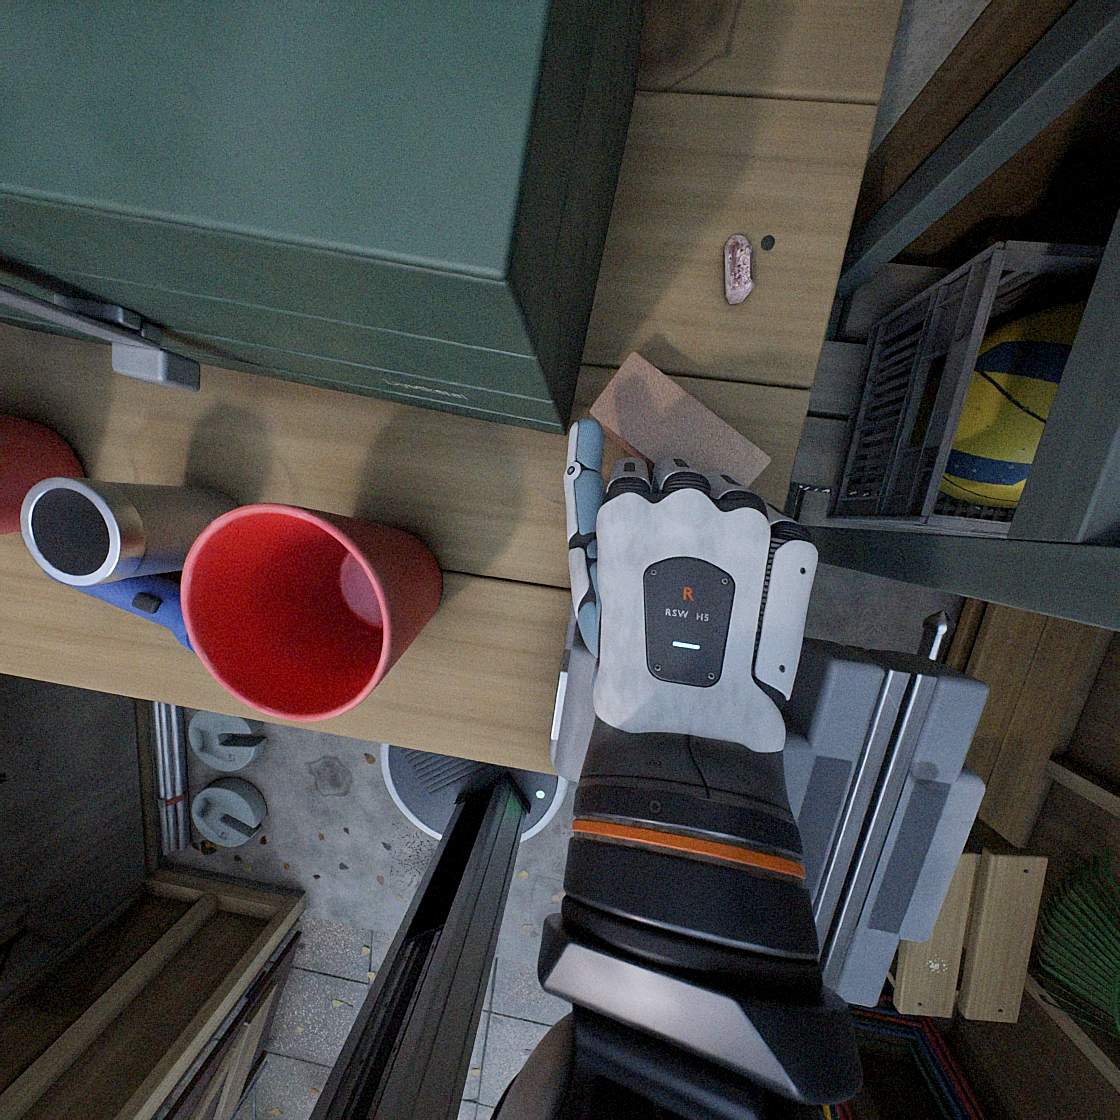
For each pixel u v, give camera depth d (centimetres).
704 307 22.3
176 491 23.7
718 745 10.8
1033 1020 101.5
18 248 11.7
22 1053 101.5
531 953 139.0
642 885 7.9
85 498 21.6
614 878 8.3
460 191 7.5
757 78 20.3
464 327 10.6
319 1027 155.4
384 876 139.3
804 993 7.2
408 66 7.3
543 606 26.2
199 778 139.6
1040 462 24.0
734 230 21.6
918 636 108.5
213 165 7.9
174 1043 102.4
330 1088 49.3
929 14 26.9
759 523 12.6
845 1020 7.0
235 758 129.7
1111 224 49.4
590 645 13.6
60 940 117.3
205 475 26.9
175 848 138.5
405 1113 43.7
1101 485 21.0
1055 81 27.0
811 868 14.0
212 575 18.5
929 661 14.0
